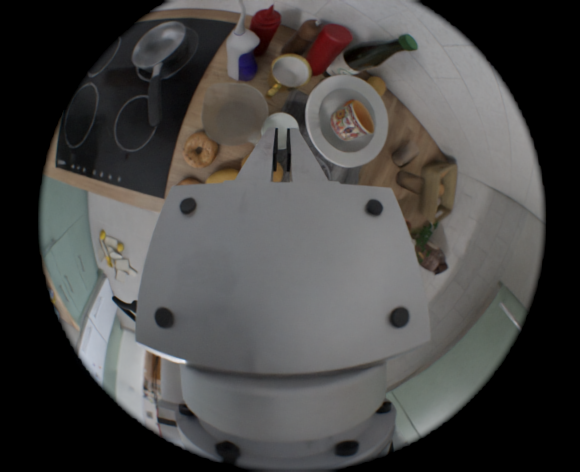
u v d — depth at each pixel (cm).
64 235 50.2
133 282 139.3
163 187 39.0
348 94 38.0
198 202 5.5
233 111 37.0
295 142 10.7
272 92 31.1
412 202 68.5
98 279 105.4
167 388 21.4
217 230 5.0
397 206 5.9
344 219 5.5
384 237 5.2
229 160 42.3
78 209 69.3
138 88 24.1
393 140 52.4
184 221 5.1
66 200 50.1
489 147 28.1
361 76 39.6
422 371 35.1
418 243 50.2
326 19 20.9
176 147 36.4
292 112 40.9
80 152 22.2
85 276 80.3
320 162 49.2
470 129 30.2
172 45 21.1
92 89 14.7
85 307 68.4
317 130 37.6
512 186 28.5
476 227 54.1
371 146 42.9
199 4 14.3
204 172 41.7
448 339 49.3
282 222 5.3
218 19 21.3
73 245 63.5
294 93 38.5
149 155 34.0
